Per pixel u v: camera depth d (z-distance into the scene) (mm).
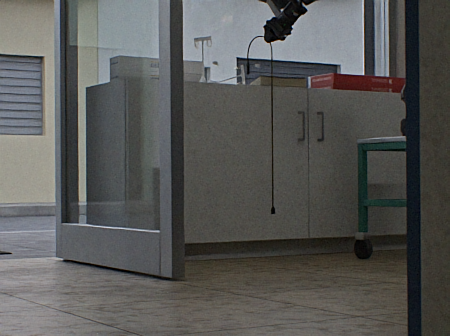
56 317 1852
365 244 3192
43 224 9595
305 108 3381
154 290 2310
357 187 3497
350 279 2538
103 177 3196
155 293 2246
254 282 2479
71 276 2678
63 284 2464
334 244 3515
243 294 2213
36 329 1700
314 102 3402
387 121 3572
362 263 3038
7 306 2025
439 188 705
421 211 722
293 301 2075
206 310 1938
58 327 1722
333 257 3291
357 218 3495
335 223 3444
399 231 3597
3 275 2722
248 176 3258
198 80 3374
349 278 2565
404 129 3184
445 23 699
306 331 1654
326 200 3425
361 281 2485
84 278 2618
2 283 2501
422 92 721
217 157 3196
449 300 696
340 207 3456
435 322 709
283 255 3399
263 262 3104
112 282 2506
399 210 3598
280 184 3324
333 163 3442
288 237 3339
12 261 3220
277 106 3321
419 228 724
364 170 3210
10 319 1829
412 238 731
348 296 2159
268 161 3300
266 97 3298
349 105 3481
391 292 2231
